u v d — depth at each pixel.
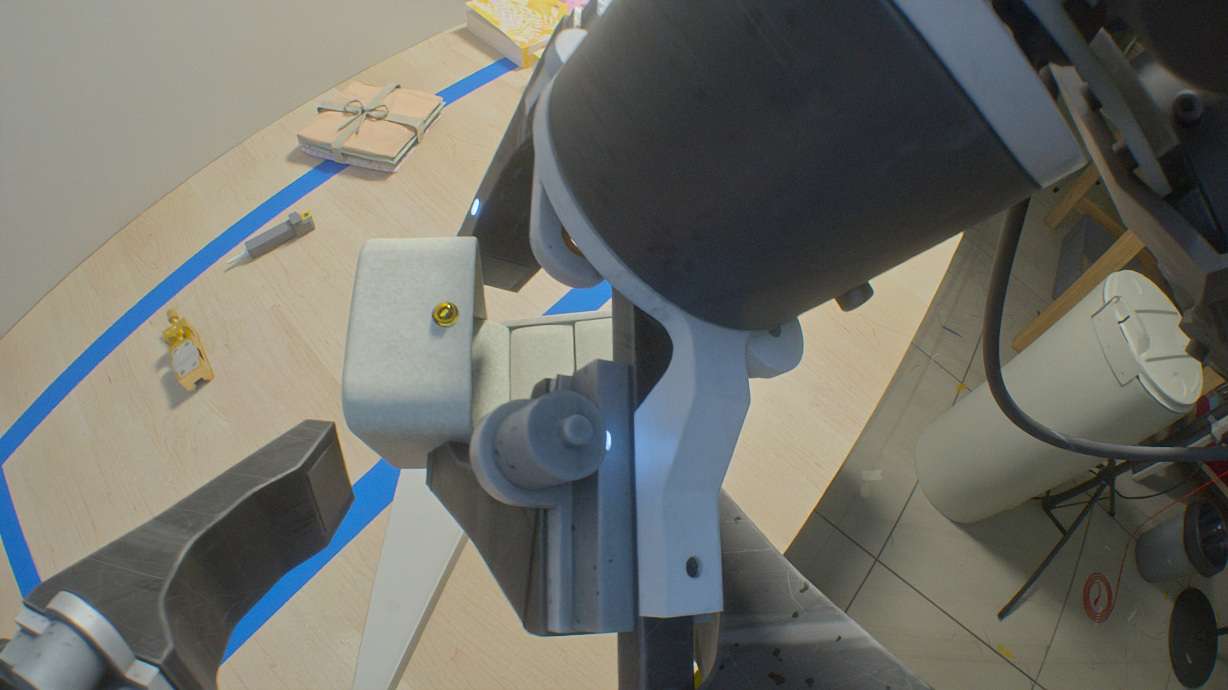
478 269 0.167
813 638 0.075
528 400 0.085
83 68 0.319
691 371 0.073
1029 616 1.058
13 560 0.266
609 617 0.070
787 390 0.433
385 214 0.486
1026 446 0.903
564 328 0.203
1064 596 1.085
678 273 0.069
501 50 0.634
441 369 0.130
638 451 0.079
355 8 0.533
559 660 0.315
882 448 1.278
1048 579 1.110
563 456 0.071
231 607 0.094
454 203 0.500
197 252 0.444
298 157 0.517
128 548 0.079
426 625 0.316
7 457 0.307
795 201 0.055
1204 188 0.058
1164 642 0.991
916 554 1.140
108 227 0.432
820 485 0.393
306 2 0.479
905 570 1.118
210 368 0.385
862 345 0.463
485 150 0.541
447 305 0.134
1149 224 0.065
